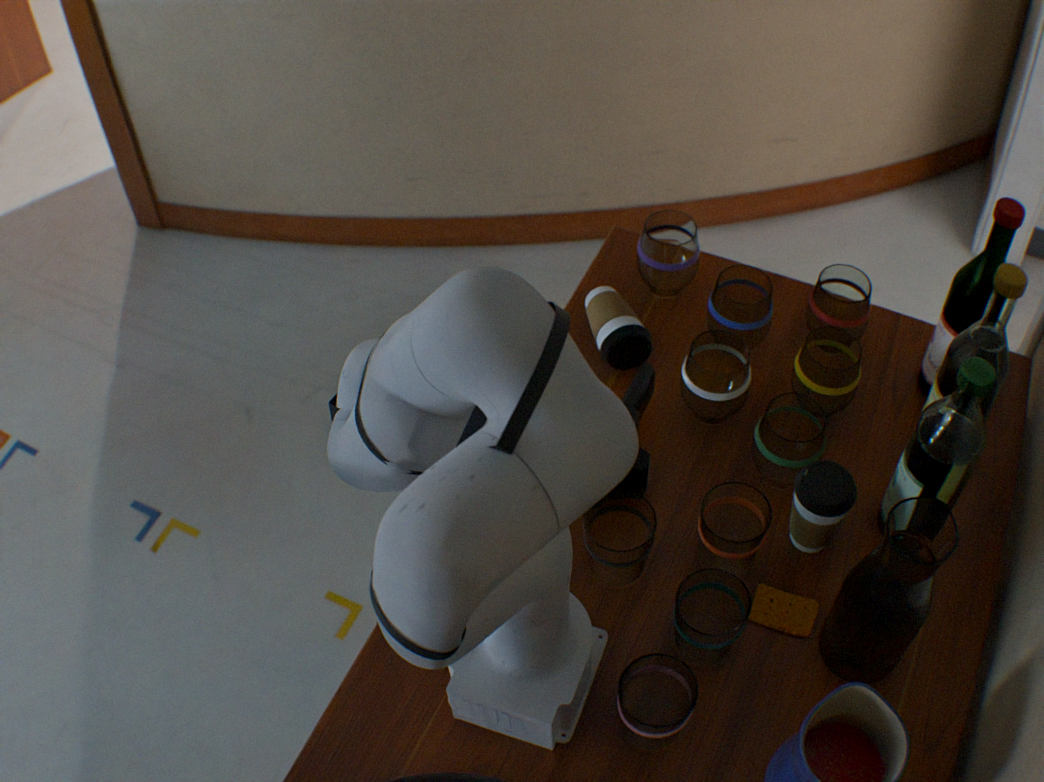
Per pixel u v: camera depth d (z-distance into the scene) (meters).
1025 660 0.840
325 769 0.942
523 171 2.460
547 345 0.596
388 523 0.585
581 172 2.470
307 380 2.391
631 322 1.202
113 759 1.807
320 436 2.285
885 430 1.162
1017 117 2.196
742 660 0.994
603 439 0.600
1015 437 1.144
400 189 2.513
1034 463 1.096
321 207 2.588
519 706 0.899
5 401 2.405
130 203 2.731
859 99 2.429
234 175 2.547
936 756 0.908
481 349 0.591
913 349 1.239
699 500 1.117
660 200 2.567
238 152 2.479
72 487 2.225
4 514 2.183
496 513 0.567
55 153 3.086
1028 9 2.410
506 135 2.371
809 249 2.594
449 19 2.113
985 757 0.844
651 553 1.078
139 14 2.176
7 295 2.659
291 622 1.993
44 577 2.073
